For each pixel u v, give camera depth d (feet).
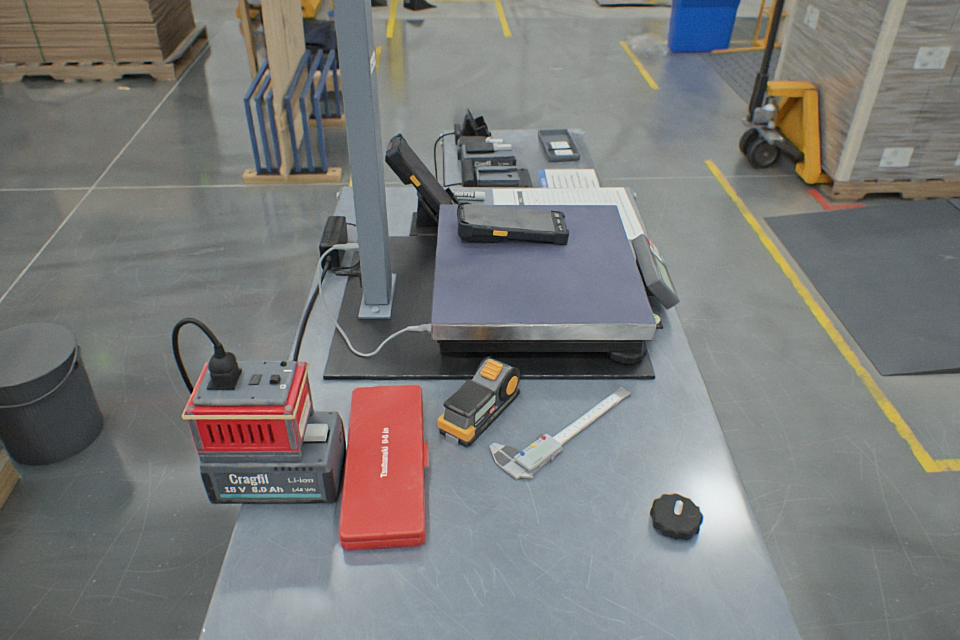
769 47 12.761
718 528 2.834
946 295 10.212
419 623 2.505
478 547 2.754
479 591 2.605
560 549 2.750
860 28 11.840
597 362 3.590
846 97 12.295
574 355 3.632
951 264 10.785
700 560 2.717
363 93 3.261
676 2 18.974
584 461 3.105
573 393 3.447
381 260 3.766
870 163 12.421
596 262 3.847
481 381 3.258
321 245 4.183
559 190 5.135
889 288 10.447
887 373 9.075
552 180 6.969
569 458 3.118
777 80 14.729
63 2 16.503
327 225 4.363
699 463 3.102
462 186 6.694
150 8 16.783
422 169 4.506
